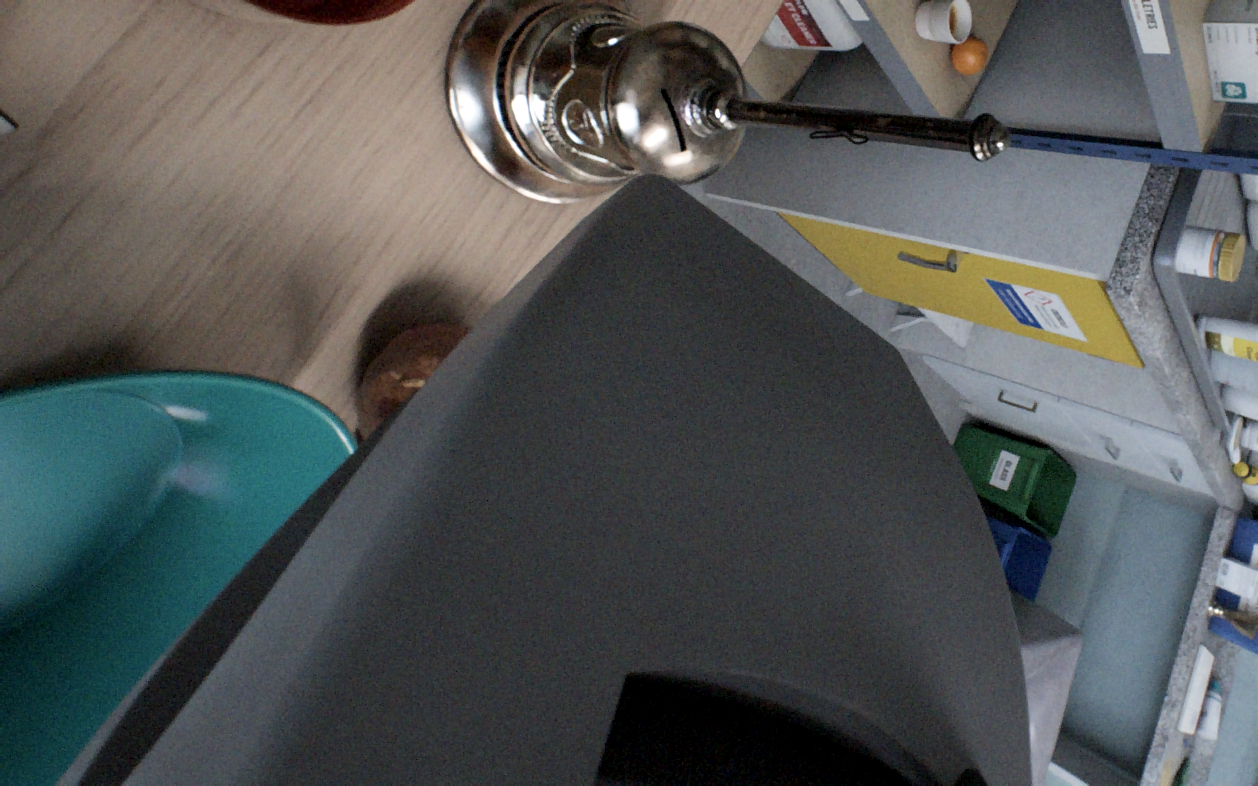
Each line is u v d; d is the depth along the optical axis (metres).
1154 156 1.005
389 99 0.306
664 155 0.298
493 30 0.322
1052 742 1.631
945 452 0.119
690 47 0.297
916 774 0.082
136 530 0.264
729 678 0.070
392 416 0.122
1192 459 1.779
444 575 0.053
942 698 0.085
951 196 1.208
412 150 0.316
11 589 0.243
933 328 2.129
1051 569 2.578
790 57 1.427
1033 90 1.245
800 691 0.073
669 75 0.290
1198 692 2.015
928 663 0.086
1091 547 2.557
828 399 0.100
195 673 0.086
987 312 1.522
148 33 0.247
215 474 0.265
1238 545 2.084
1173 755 1.925
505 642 0.054
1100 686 2.344
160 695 0.082
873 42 1.051
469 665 0.052
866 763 0.084
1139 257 1.006
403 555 0.052
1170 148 0.977
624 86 0.284
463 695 0.051
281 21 0.227
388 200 0.312
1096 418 1.822
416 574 0.052
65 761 0.217
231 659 0.060
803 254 1.772
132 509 0.263
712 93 0.294
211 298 0.271
